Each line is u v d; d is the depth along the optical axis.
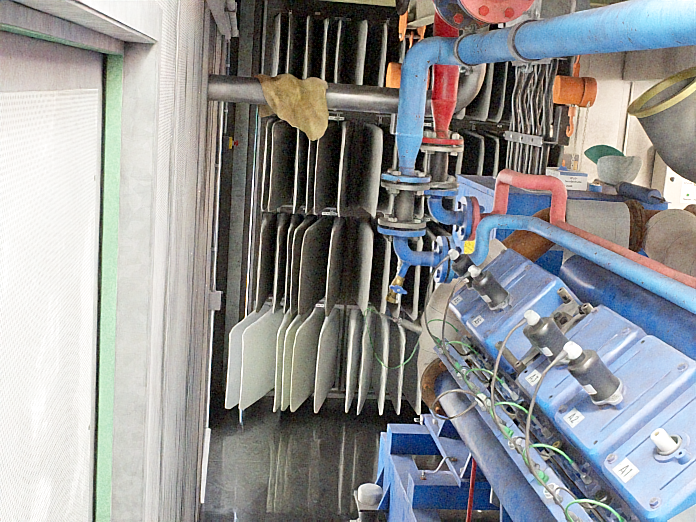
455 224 2.860
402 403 6.173
